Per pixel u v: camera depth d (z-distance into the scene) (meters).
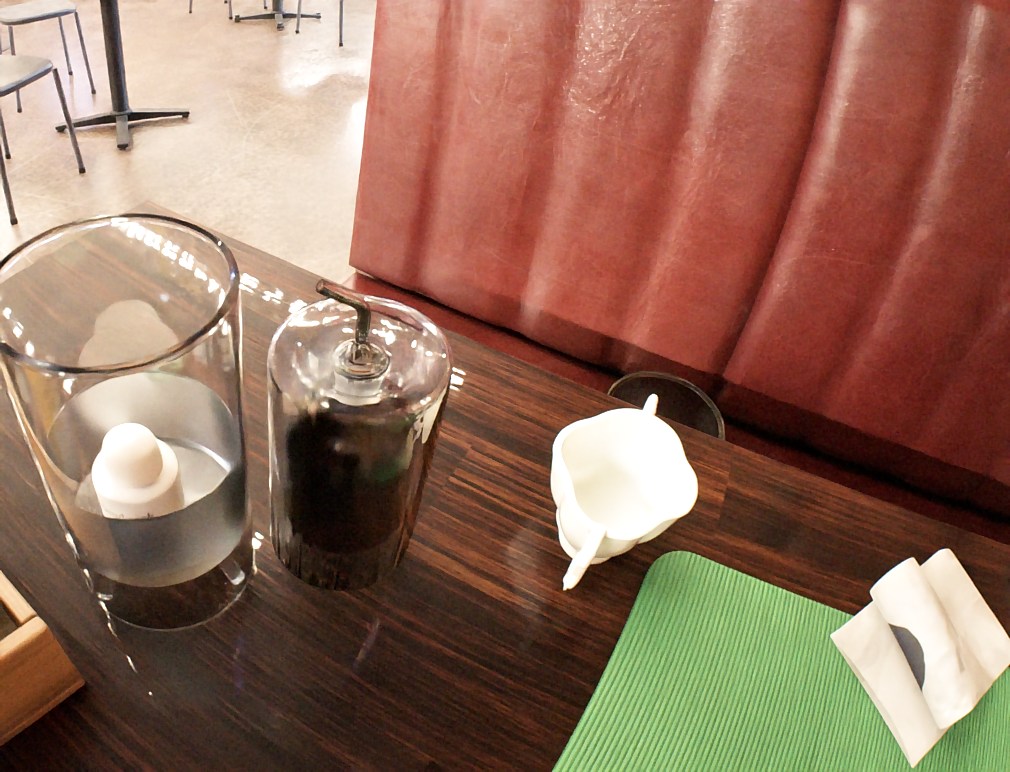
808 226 0.543
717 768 0.156
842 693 0.159
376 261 0.961
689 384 0.662
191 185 2.293
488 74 0.767
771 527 0.263
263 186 2.265
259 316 0.480
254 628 0.266
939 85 0.407
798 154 0.543
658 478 0.282
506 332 0.878
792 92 0.526
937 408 0.447
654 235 0.683
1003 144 0.358
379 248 0.951
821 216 0.529
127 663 0.249
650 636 0.226
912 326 0.462
